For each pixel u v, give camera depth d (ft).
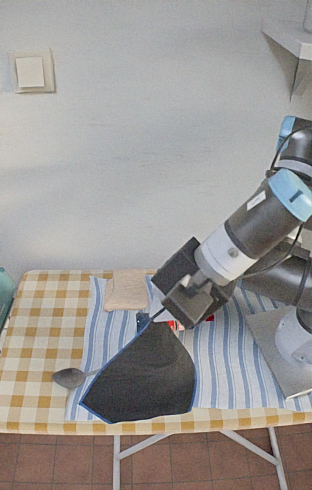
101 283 2.736
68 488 4.103
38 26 2.018
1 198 2.823
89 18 2.009
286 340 2.207
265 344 2.325
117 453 4.381
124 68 2.222
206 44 2.138
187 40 2.120
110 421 1.968
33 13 1.966
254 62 2.216
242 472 4.283
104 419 1.977
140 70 2.235
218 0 1.966
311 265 1.945
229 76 2.276
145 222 3.046
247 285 2.062
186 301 1.326
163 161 2.679
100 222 3.027
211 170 2.743
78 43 2.103
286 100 2.388
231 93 2.353
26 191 2.794
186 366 2.147
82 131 2.495
